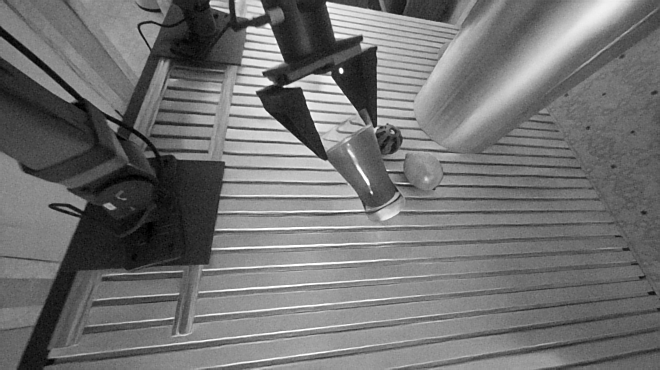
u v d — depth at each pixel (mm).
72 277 328
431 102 532
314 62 213
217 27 539
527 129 682
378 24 754
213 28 525
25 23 732
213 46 534
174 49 494
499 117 453
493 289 439
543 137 669
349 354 354
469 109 465
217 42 542
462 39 433
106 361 296
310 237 414
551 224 548
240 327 338
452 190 520
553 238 532
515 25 343
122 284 333
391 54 707
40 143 170
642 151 528
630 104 548
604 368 414
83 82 934
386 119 576
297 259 393
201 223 364
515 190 557
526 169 595
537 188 590
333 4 754
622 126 561
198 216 368
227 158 448
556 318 437
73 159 192
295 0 193
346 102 575
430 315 396
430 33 792
